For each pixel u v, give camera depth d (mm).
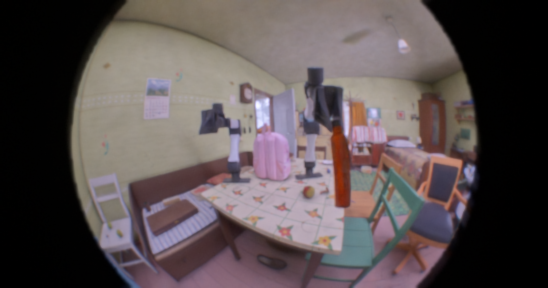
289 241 309
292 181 760
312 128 620
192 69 1130
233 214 441
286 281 481
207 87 1380
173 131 1030
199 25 850
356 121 2758
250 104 2216
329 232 310
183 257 421
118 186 363
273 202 537
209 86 1405
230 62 1673
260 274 554
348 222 608
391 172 467
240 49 1636
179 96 1051
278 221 402
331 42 1396
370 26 753
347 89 2765
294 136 2439
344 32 1077
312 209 456
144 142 727
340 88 269
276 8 810
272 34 1320
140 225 352
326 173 835
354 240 443
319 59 2016
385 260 350
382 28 669
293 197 570
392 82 2002
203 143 1394
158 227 419
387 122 2302
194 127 1271
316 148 1431
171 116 995
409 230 279
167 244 376
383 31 713
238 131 827
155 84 757
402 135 2074
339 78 2817
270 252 794
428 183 368
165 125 939
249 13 863
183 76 1045
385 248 229
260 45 1588
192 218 681
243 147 2084
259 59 2055
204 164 1354
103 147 278
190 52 1035
